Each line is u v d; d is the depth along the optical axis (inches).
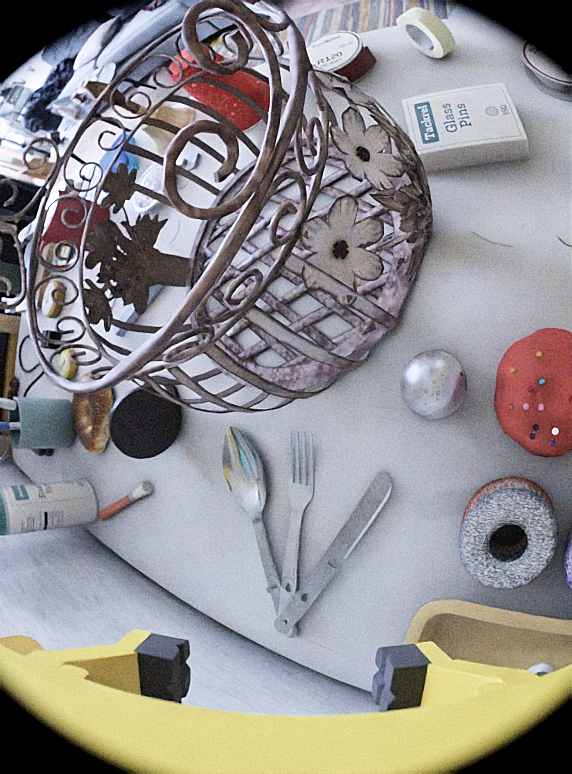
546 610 7.61
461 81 9.27
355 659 10.60
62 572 15.71
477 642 8.44
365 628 10.55
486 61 8.64
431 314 10.12
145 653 2.65
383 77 10.88
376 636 10.31
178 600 16.12
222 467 13.95
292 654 11.92
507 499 7.43
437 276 10.04
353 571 10.95
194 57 2.96
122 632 12.56
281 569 12.37
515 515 7.25
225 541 13.77
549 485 8.10
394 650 3.05
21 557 15.62
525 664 7.47
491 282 9.19
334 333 11.74
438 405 8.54
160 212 17.14
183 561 15.06
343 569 11.14
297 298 12.52
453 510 9.50
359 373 11.24
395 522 10.37
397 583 10.16
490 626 8.32
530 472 8.43
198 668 11.46
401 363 10.56
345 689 11.06
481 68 8.79
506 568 7.24
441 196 9.93
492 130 7.95
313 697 10.55
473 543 7.72
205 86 11.66
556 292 8.17
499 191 8.95
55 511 16.71
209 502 14.27
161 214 17.07
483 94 7.97
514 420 7.65
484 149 8.39
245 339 13.62
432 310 10.11
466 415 9.49
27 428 17.69
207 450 14.40
